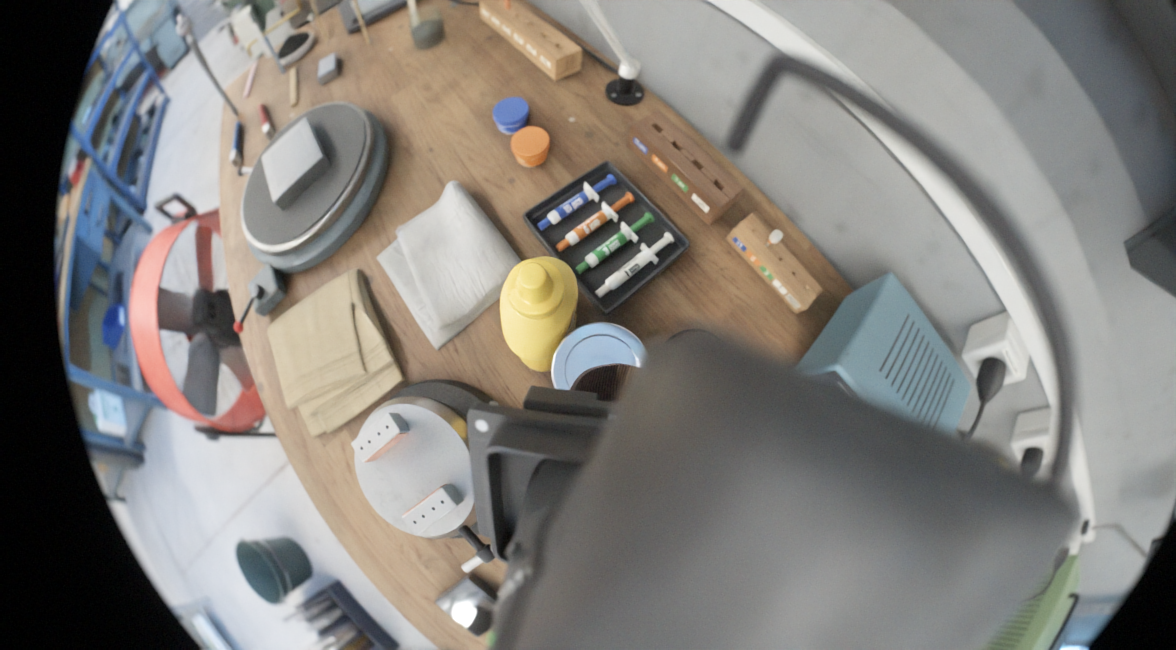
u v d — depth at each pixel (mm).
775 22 327
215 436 416
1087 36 89
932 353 347
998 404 346
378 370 316
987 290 309
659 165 467
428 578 243
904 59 261
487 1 530
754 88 63
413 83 481
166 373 281
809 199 471
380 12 525
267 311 297
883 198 377
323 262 351
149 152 801
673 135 462
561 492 98
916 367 335
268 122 383
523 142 434
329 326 313
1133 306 124
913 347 345
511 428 122
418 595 229
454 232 391
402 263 371
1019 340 270
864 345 333
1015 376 263
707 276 442
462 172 436
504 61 527
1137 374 117
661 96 564
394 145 432
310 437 269
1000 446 361
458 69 506
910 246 379
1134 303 123
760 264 442
